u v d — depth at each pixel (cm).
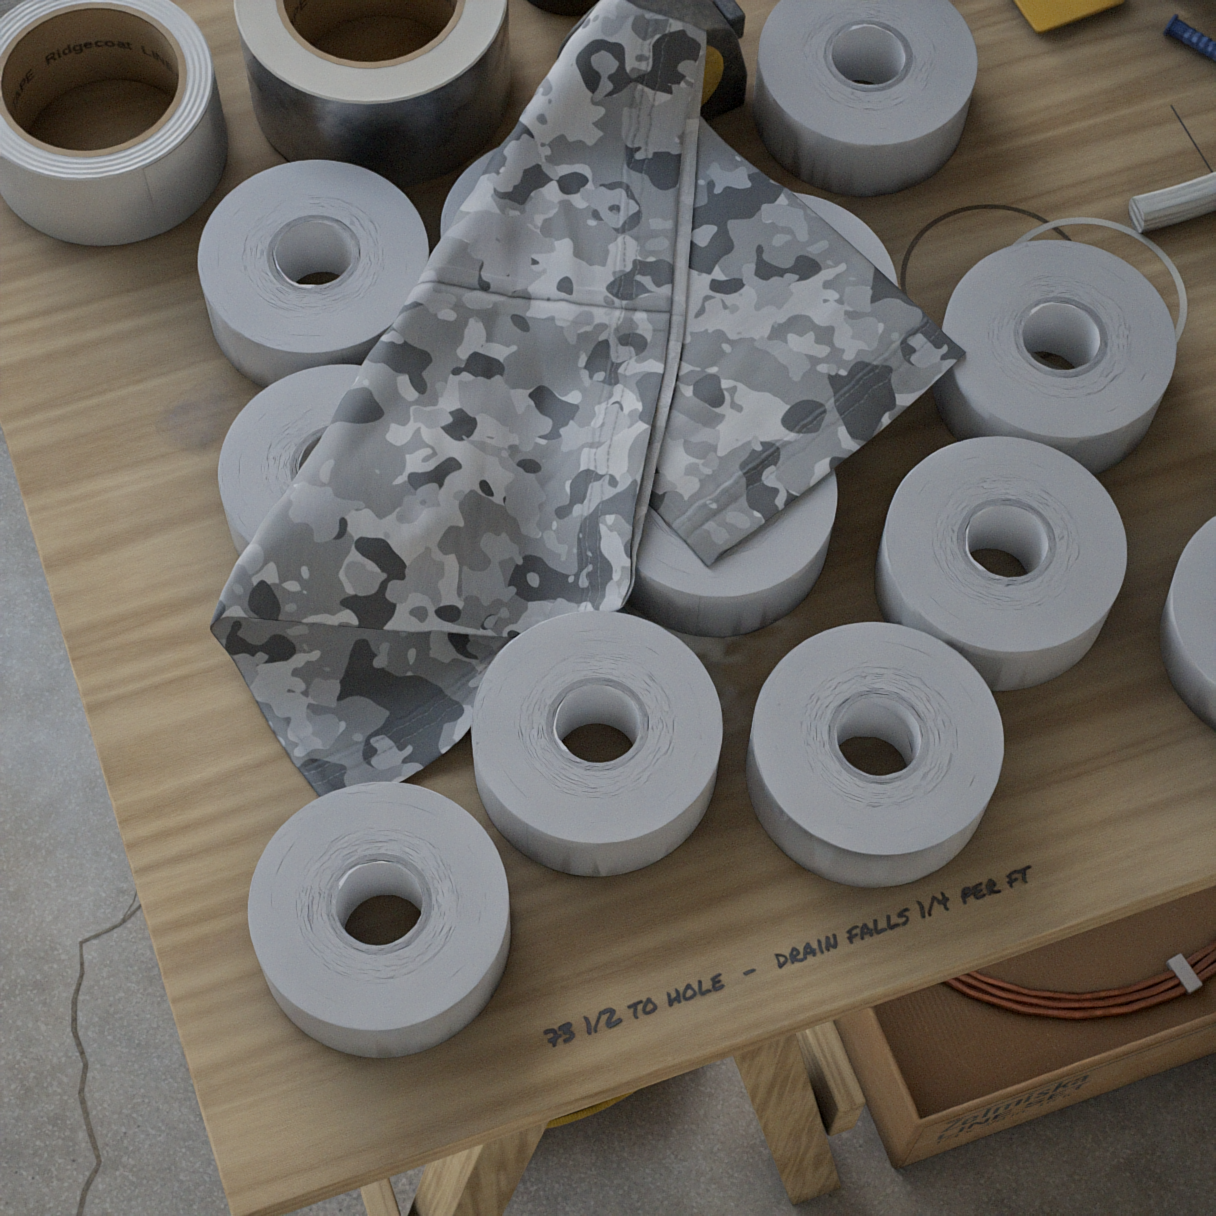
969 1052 169.8
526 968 91.9
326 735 95.7
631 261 100.6
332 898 89.0
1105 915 93.5
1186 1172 167.0
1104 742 96.3
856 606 98.7
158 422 101.9
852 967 92.2
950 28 106.6
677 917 92.9
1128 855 94.3
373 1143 89.0
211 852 93.7
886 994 92.3
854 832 90.5
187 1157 166.3
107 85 109.3
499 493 97.0
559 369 99.2
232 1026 90.8
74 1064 169.0
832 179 106.5
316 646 96.0
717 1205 165.5
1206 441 102.3
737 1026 91.1
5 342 103.4
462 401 98.0
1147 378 99.1
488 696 92.5
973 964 93.0
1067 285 101.0
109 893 174.3
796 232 101.5
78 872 175.0
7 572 185.2
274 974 87.8
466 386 98.4
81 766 178.5
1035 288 100.9
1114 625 98.5
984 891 93.6
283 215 101.8
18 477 100.7
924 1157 166.1
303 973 87.8
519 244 100.7
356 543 94.4
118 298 104.5
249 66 104.4
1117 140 108.9
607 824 90.3
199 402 102.3
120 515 100.0
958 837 91.3
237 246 101.1
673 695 92.6
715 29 103.2
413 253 101.0
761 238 101.4
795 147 106.0
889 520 96.1
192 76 103.4
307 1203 89.2
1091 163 108.3
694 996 91.5
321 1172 88.5
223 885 93.2
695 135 103.3
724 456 96.9
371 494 94.9
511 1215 165.0
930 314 104.8
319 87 101.7
